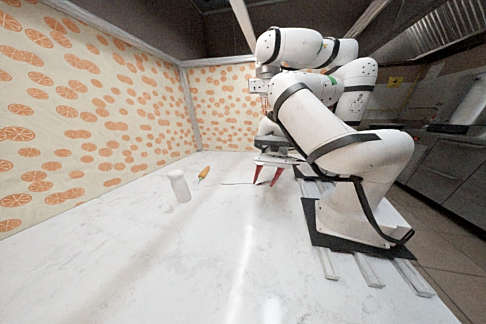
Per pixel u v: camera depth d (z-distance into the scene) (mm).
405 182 1488
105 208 424
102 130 483
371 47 1739
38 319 192
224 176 634
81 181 441
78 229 346
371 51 1779
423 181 1304
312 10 2065
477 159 963
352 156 165
